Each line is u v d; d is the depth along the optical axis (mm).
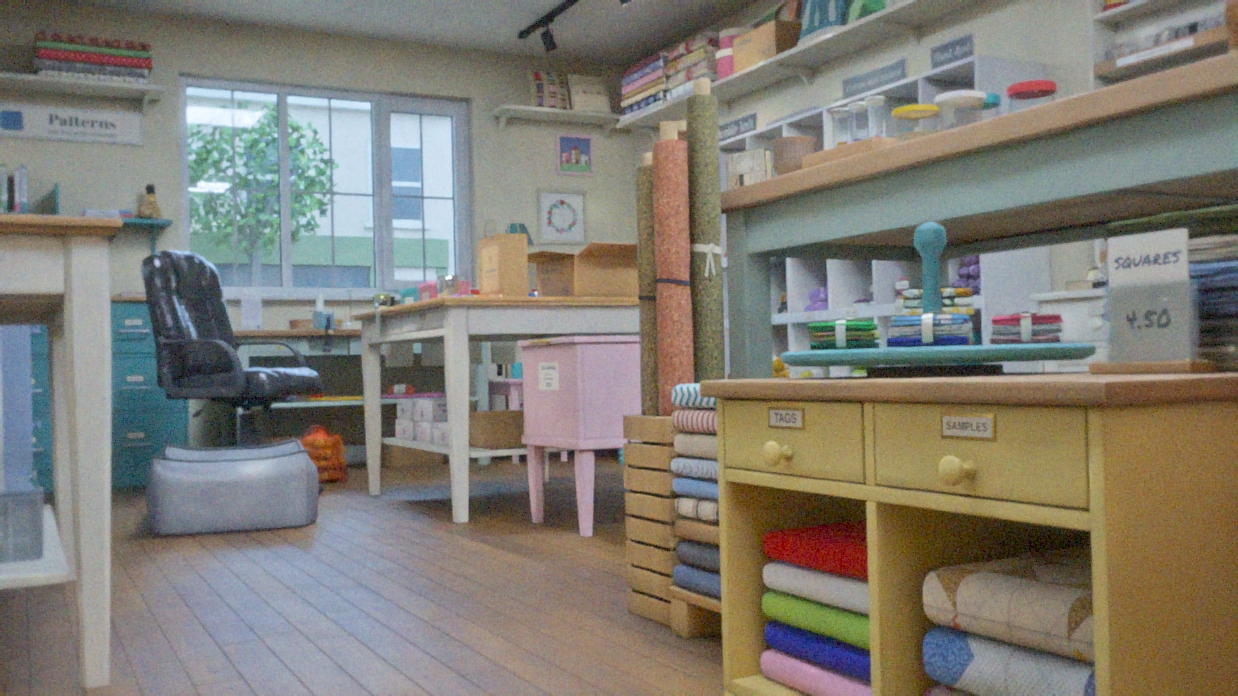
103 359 1980
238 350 5817
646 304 2430
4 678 2046
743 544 1645
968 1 4850
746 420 1581
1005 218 2222
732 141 5906
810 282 5550
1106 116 1639
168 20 6293
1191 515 1117
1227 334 1238
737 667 1636
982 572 1303
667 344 2350
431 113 7056
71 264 1960
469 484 5326
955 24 4994
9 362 3588
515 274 4231
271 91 6624
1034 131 1747
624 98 7158
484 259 4340
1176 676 1102
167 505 3839
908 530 1370
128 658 2169
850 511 1736
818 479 1445
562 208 7365
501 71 7197
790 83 6056
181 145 6391
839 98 5701
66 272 1963
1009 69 4472
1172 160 1580
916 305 1647
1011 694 1218
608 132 7483
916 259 2776
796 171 2279
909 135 2719
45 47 5790
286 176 6653
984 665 1250
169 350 4879
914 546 1373
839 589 1473
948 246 2744
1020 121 1770
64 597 2799
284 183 6647
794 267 5508
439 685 1927
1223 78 1473
